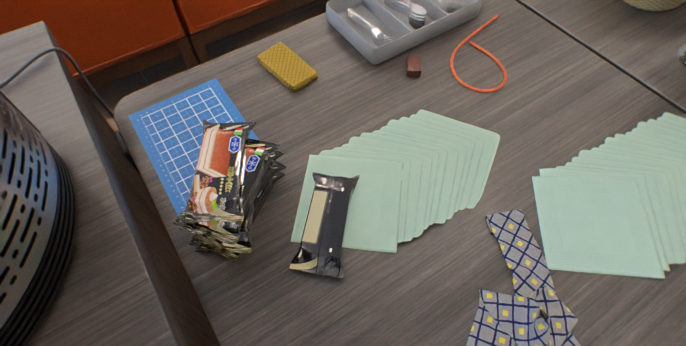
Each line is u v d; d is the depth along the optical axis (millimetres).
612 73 848
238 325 583
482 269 623
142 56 1657
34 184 442
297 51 898
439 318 585
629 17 947
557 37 912
